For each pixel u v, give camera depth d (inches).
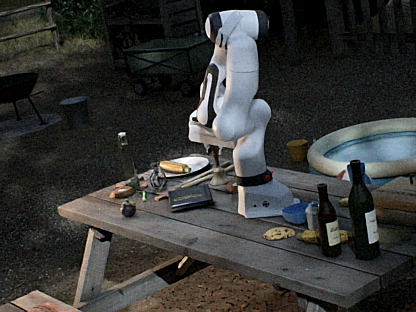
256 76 120.87
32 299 141.16
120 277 188.12
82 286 140.99
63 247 211.95
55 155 296.97
